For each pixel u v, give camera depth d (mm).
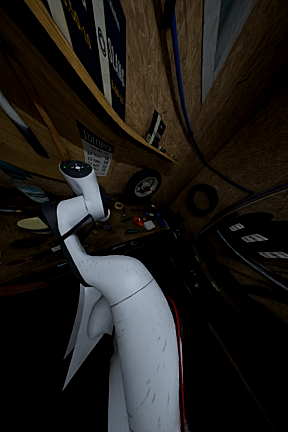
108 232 833
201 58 648
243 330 1295
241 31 707
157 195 1710
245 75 869
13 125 493
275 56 929
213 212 1573
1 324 871
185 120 780
